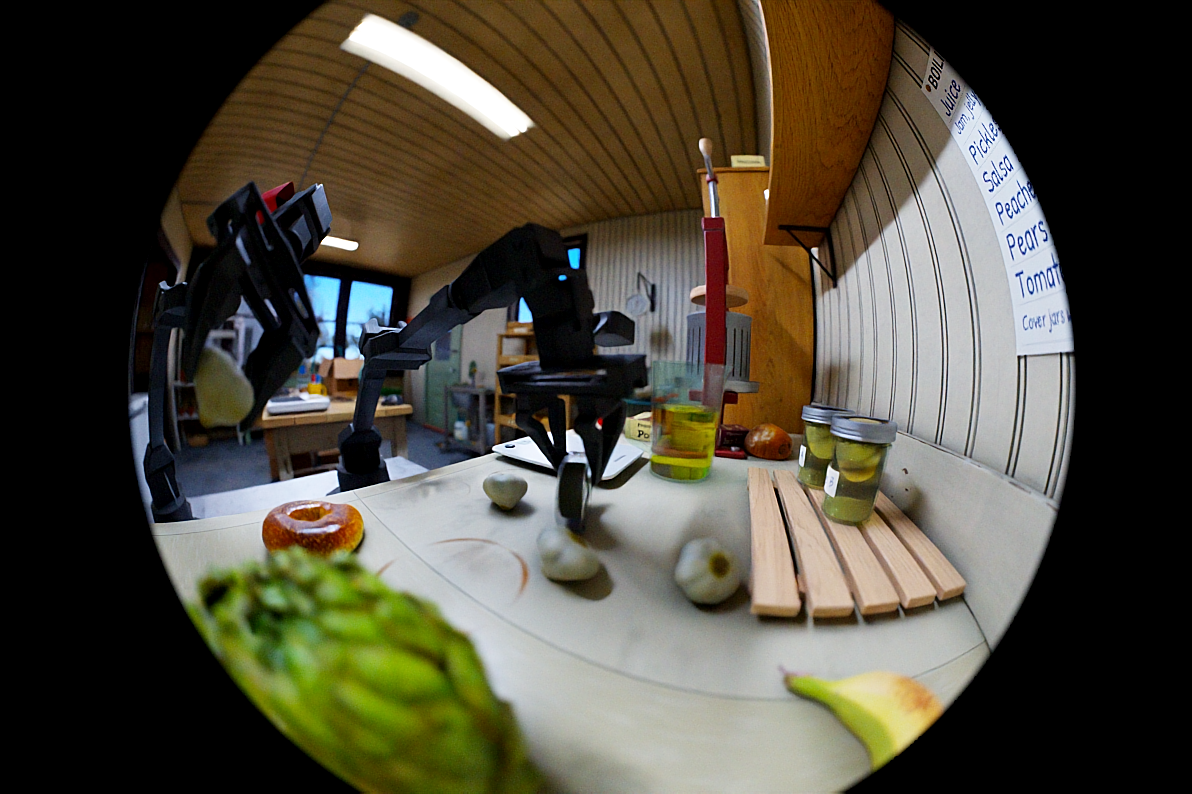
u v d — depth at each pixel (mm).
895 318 275
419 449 3049
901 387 261
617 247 2693
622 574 194
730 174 783
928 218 143
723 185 799
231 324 1561
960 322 127
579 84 1015
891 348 291
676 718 69
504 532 241
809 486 302
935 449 156
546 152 1658
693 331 609
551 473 410
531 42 679
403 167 1532
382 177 1570
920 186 134
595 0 431
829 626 104
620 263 2686
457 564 182
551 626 136
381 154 1288
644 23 564
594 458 240
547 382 256
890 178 193
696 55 724
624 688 92
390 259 3436
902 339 257
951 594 53
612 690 90
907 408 241
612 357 243
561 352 235
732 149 1433
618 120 1319
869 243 321
